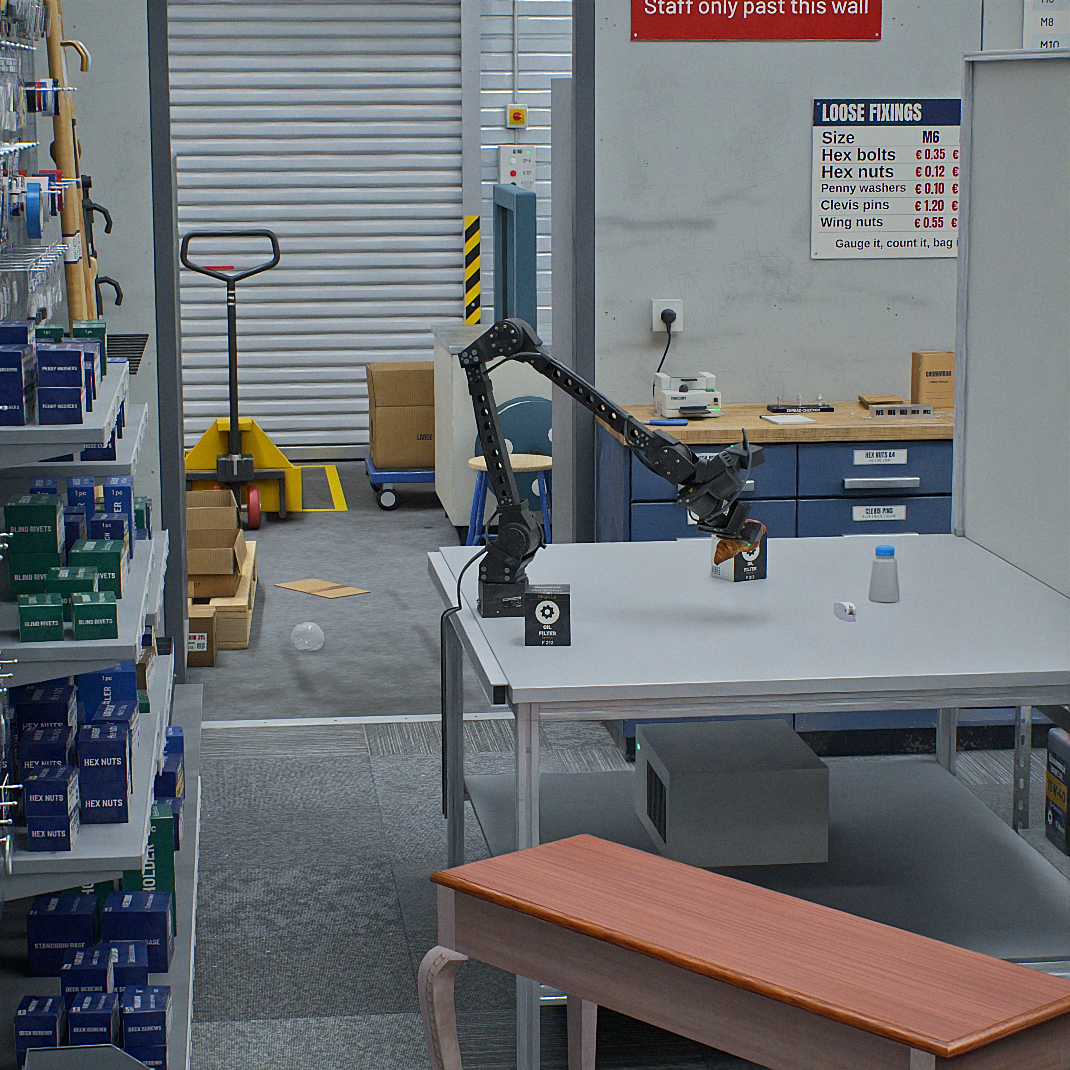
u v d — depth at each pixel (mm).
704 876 4135
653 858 4232
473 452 10093
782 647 4824
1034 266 5443
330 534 10556
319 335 12487
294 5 12222
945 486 6900
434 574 5669
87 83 7013
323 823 6422
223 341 12427
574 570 5596
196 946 5508
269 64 12239
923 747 7084
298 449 12536
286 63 12247
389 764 6978
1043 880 5172
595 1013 4399
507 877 4134
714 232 7273
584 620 5074
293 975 5326
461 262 12494
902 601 5248
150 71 7026
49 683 4989
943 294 7376
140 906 4902
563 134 7452
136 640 4216
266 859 6125
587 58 7153
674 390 7052
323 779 6829
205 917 5700
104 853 4270
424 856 6144
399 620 8854
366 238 12433
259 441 10757
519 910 4014
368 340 12505
